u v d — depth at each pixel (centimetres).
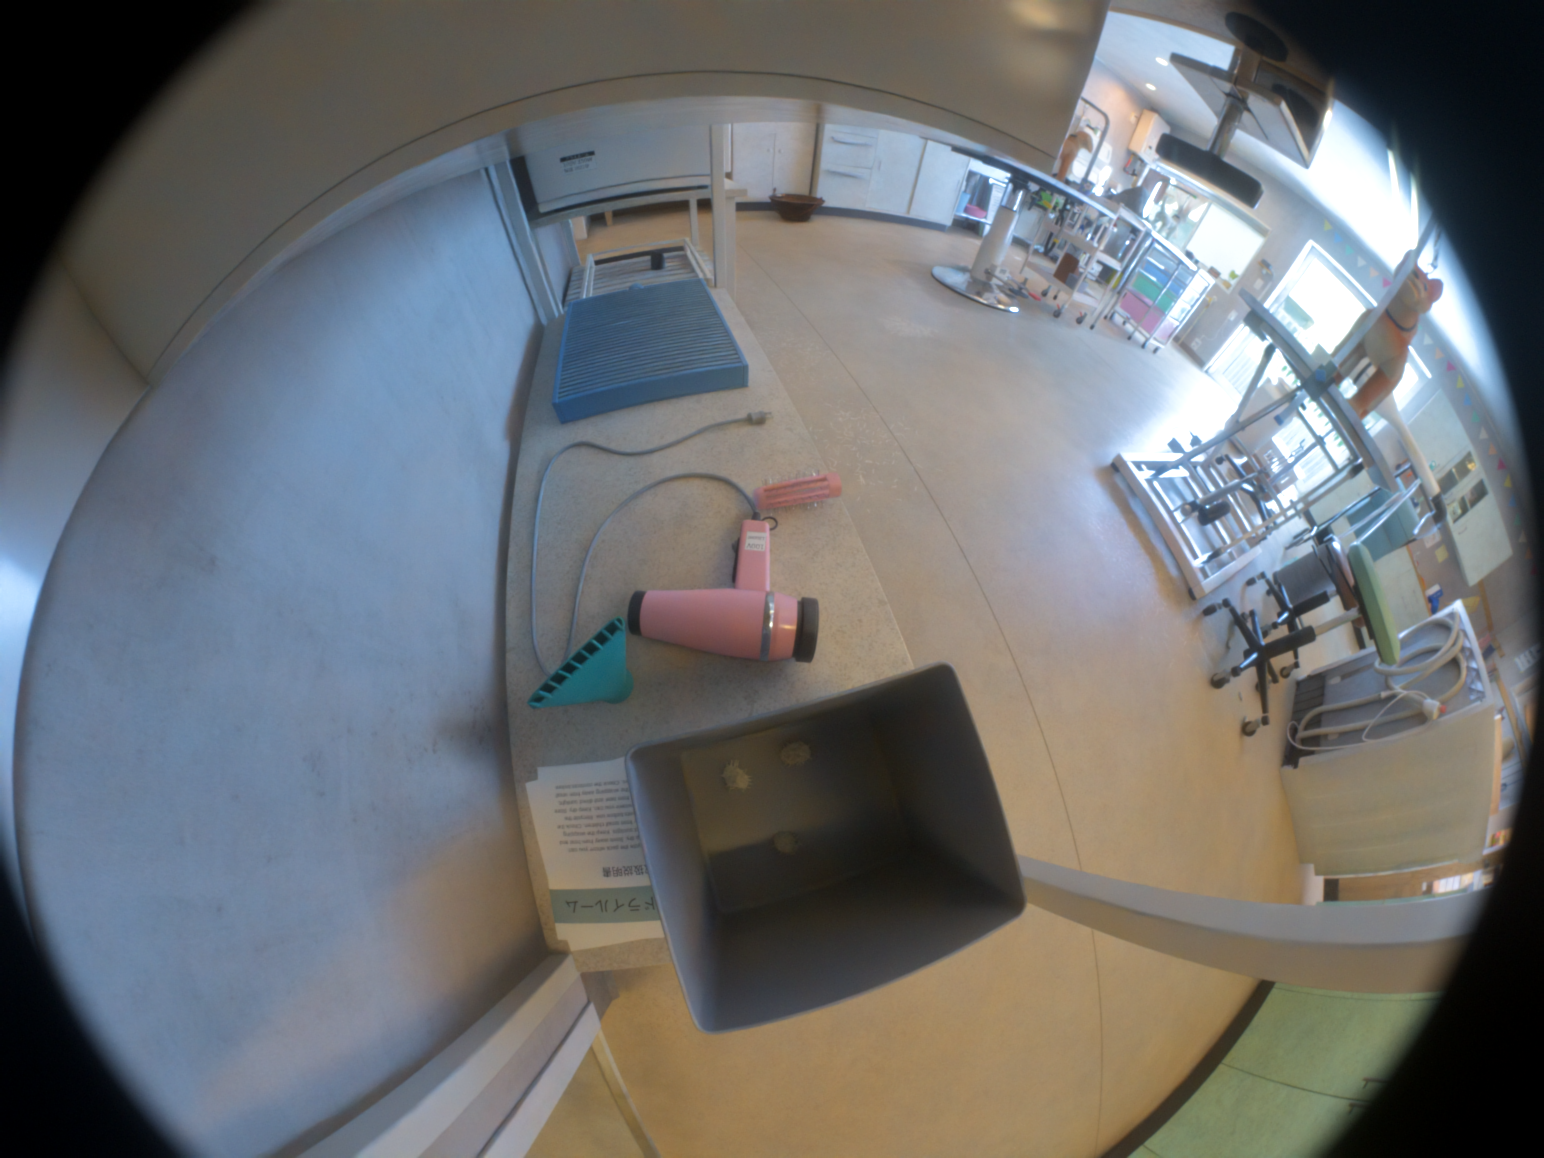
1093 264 205.4
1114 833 49.2
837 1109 31.0
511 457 59.2
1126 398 113.9
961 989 40.2
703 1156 25.6
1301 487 126.2
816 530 51.9
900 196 177.5
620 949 30.8
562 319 79.1
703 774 38.7
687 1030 38.2
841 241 159.8
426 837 23.5
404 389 29.6
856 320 112.0
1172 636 66.4
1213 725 56.5
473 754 34.5
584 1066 33.4
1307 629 36.6
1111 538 77.4
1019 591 69.4
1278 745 51.6
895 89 5.6
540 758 38.7
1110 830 49.5
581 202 58.3
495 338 53.5
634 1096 31.5
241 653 11.1
